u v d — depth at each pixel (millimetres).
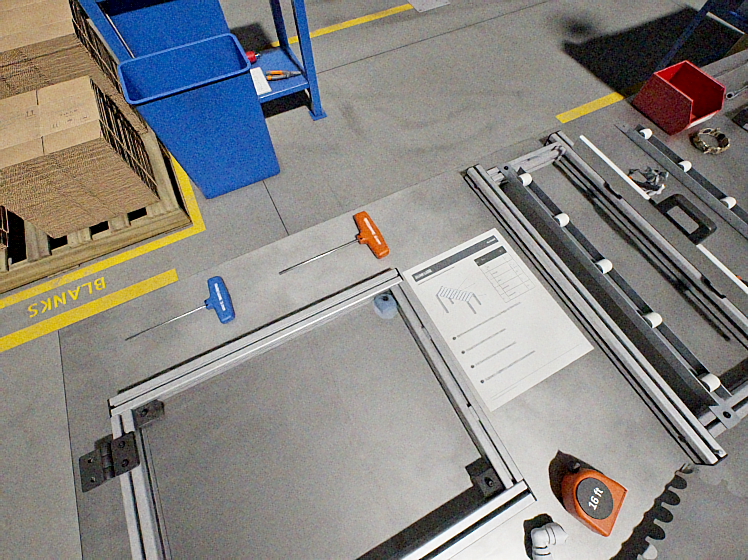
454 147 1912
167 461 494
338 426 514
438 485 480
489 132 1963
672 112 756
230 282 619
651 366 522
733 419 487
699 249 552
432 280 619
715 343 568
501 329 579
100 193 1413
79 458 464
